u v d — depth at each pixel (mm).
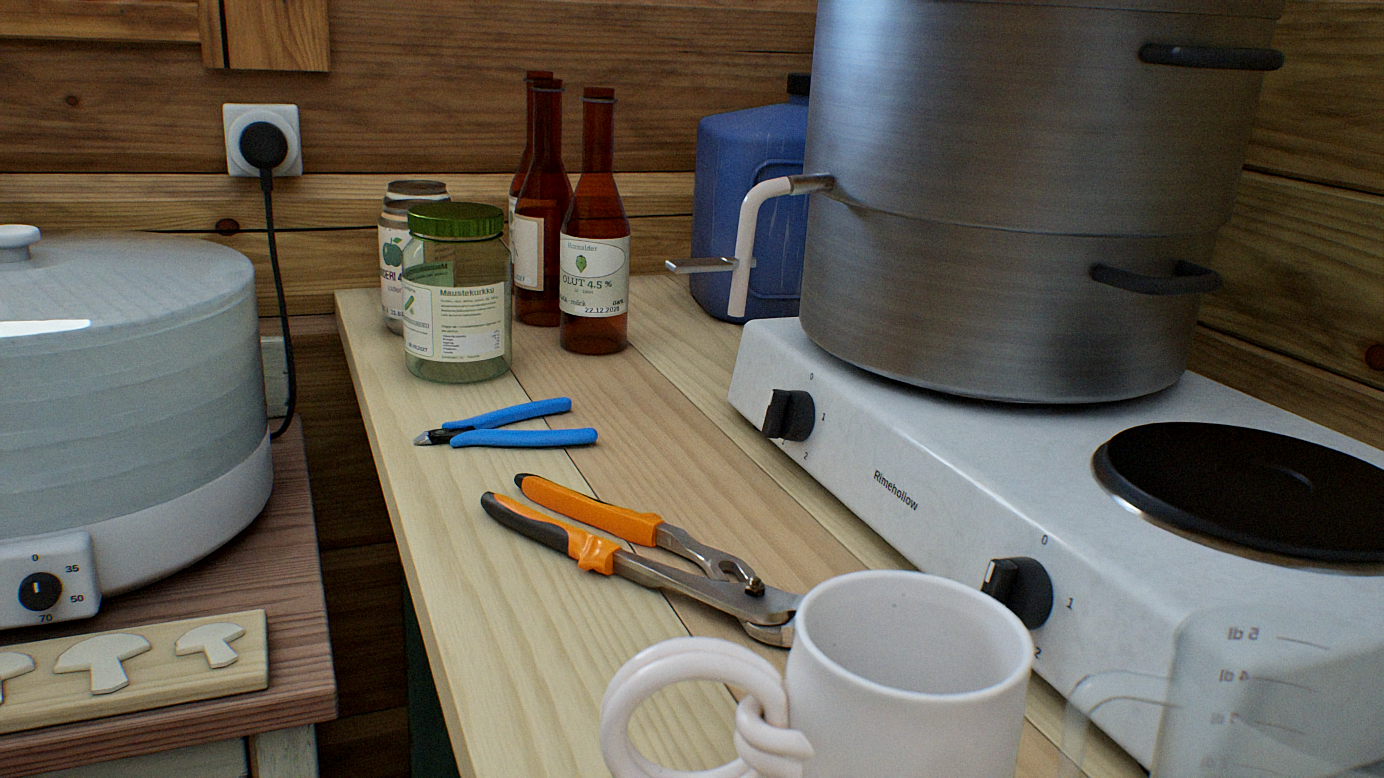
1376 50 683
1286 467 556
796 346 745
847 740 342
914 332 634
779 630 526
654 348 972
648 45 1145
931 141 592
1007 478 549
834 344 684
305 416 1144
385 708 1316
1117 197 578
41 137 969
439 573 579
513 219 1080
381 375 868
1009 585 495
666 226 1223
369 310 1039
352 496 1193
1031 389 621
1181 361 662
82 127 979
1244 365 794
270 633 747
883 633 407
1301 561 472
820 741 351
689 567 599
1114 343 617
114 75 974
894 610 404
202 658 690
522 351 944
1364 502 519
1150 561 472
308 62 1011
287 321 1032
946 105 582
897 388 672
